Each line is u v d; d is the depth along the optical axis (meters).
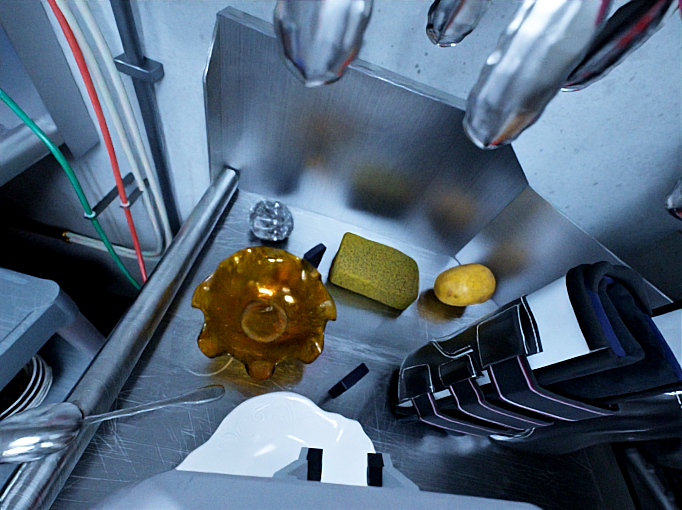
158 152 0.509
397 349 0.432
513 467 0.381
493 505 0.138
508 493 0.362
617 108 0.383
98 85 0.419
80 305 1.153
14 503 0.227
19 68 0.393
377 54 0.374
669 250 0.456
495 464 0.377
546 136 0.421
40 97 0.421
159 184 0.571
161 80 0.443
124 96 0.431
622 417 0.266
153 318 0.335
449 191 0.468
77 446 0.260
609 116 0.391
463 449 0.376
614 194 0.475
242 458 0.298
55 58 0.427
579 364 0.186
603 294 0.200
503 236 0.490
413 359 0.358
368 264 0.451
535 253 0.458
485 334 0.260
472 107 0.138
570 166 0.449
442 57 0.367
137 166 0.539
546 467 0.393
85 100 0.490
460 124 0.385
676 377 0.180
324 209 0.540
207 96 0.362
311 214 0.543
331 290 0.460
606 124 0.399
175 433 0.306
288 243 0.490
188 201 0.639
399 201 0.499
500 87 0.131
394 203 0.504
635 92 0.368
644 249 0.486
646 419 0.253
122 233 0.774
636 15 0.207
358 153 0.441
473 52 0.358
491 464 0.375
